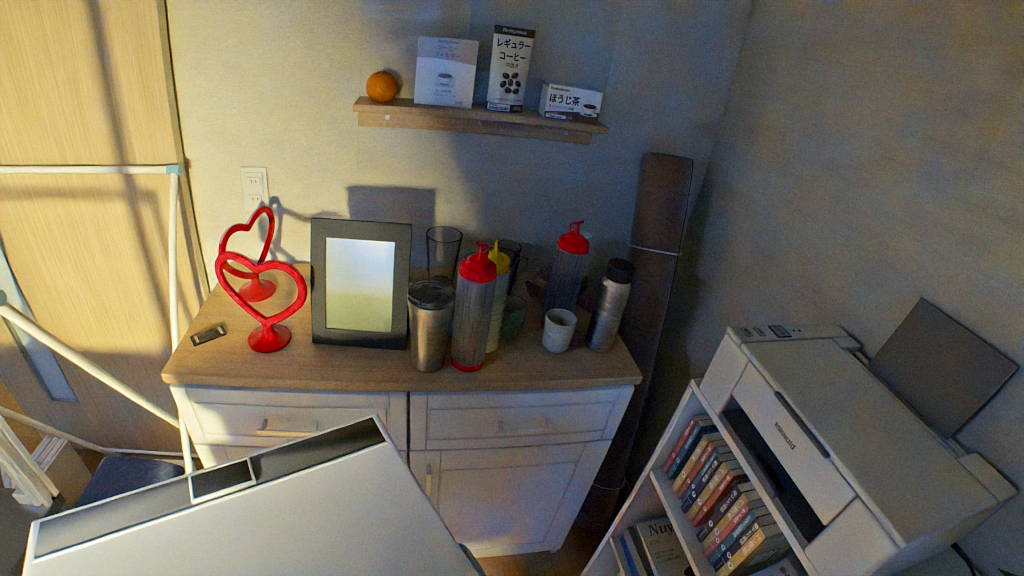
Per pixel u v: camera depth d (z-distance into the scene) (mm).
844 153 760
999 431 473
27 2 669
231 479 486
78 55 748
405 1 882
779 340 672
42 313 1036
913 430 507
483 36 952
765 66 962
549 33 970
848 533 424
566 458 1049
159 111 851
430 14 907
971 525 428
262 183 1030
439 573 444
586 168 1170
